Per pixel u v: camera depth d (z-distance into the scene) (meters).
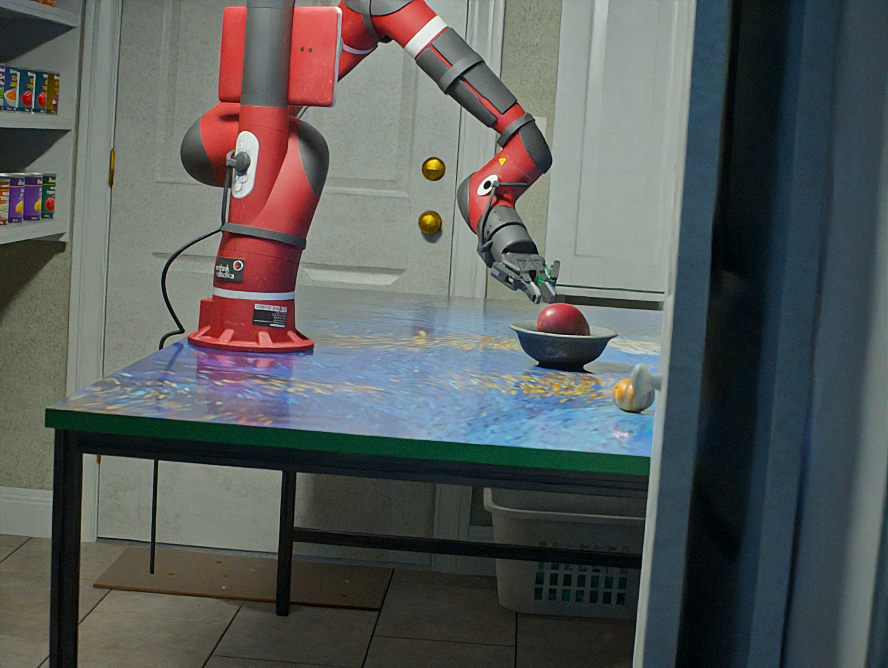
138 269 4.436
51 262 4.444
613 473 1.986
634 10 4.185
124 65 4.384
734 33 1.727
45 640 3.609
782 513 1.445
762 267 1.538
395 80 4.358
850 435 1.269
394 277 4.415
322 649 3.711
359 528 4.479
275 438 2.007
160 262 4.439
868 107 1.282
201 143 2.834
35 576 4.117
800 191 1.416
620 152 4.223
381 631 3.882
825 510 1.345
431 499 4.462
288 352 2.693
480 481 2.006
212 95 4.383
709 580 1.675
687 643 1.789
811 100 1.408
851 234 1.320
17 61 4.320
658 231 4.241
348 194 4.391
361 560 4.492
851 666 1.193
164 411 2.061
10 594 3.940
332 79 2.667
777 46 1.520
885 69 1.226
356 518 4.476
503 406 2.287
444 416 2.171
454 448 1.994
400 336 3.021
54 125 4.163
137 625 3.781
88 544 4.479
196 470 4.483
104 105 4.385
